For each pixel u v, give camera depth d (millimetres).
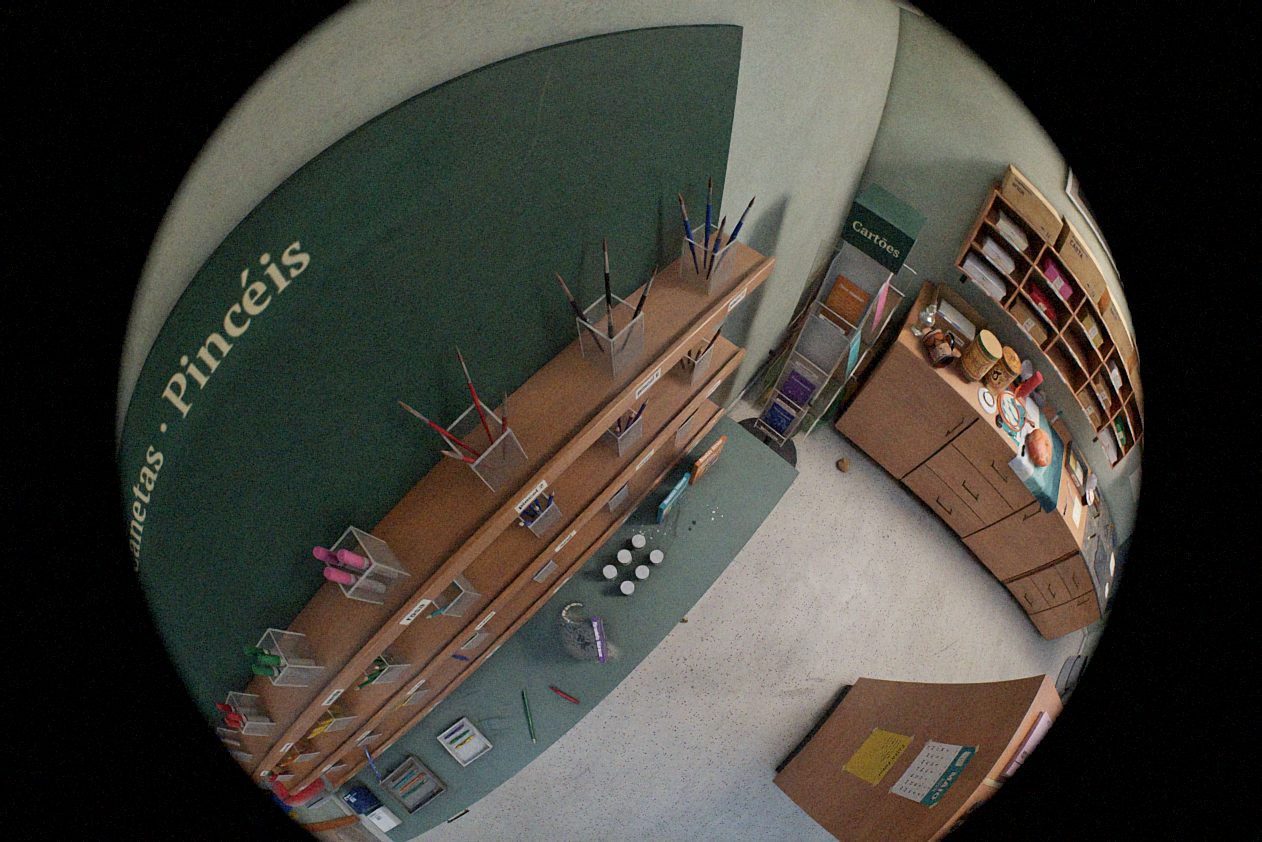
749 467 1306
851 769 1036
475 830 1337
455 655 1026
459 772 887
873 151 1401
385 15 136
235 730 326
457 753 916
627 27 324
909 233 781
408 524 568
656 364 662
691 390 1020
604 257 565
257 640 414
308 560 467
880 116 1203
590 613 1127
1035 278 1099
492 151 342
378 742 875
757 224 1016
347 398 398
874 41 678
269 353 280
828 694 1694
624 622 1115
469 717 978
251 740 334
